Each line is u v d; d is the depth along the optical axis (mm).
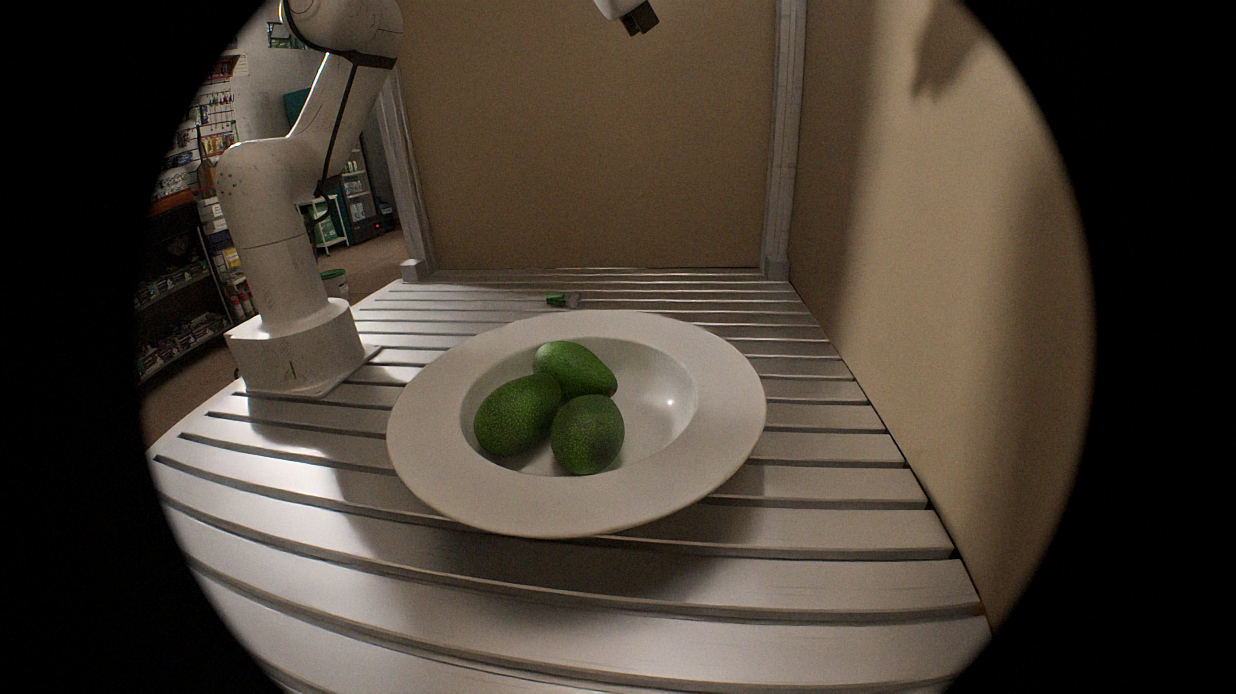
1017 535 192
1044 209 182
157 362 2055
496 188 799
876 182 389
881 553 259
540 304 680
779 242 734
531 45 678
